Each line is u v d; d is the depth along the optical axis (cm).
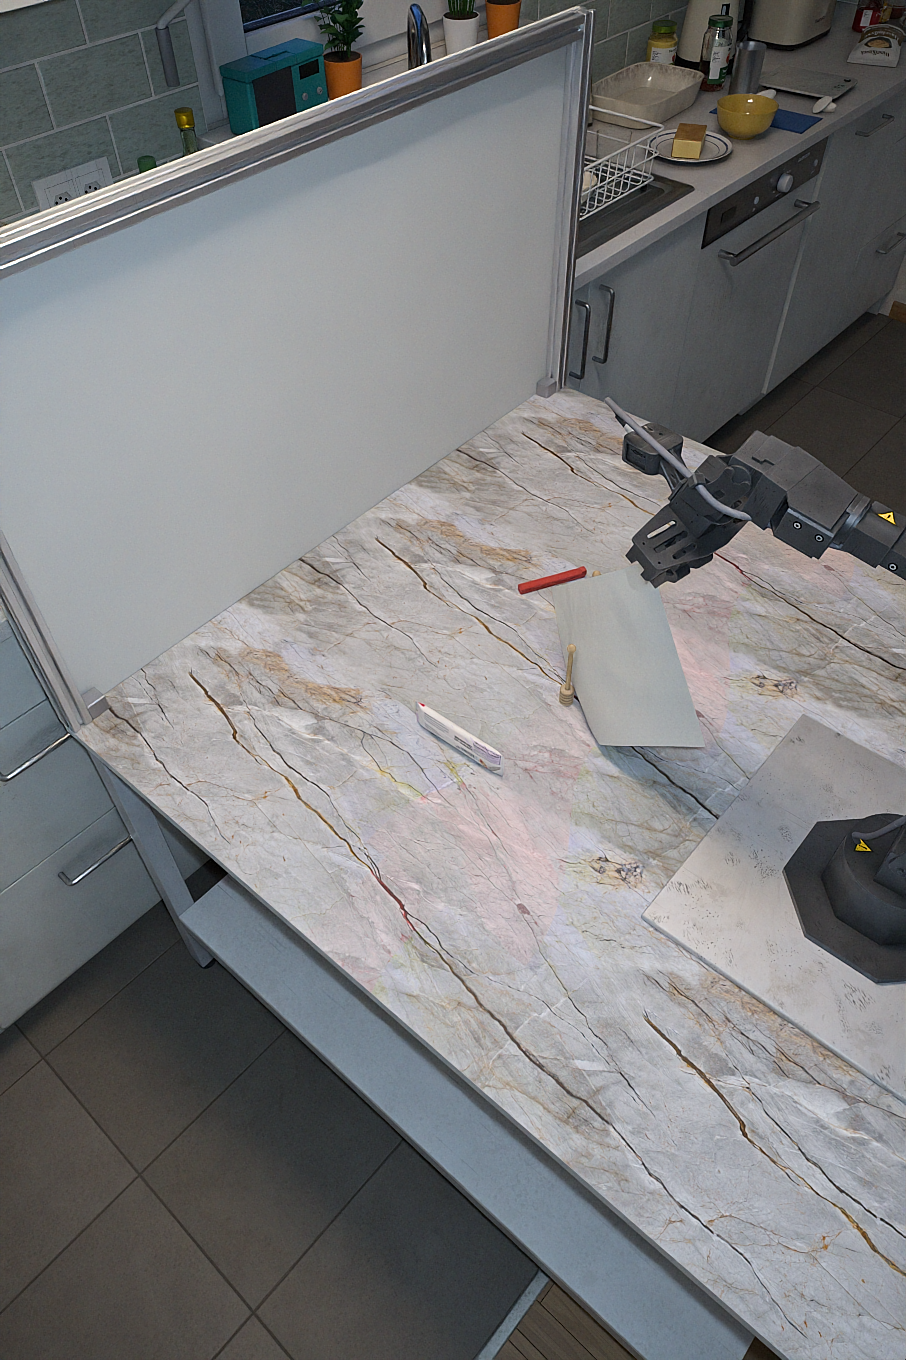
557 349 176.7
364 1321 147.9
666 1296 129.6
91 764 152.4
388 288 138.0
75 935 171.4
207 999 182.7
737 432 302.6
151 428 118.1
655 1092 97.1
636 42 258.3
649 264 205.5
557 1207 137.1
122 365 110.6
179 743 128.4
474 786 122.7
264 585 148.8
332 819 119.8
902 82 253.2
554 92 144.5
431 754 126.2
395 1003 103.9
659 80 249.1
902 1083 96.2
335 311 132.2
